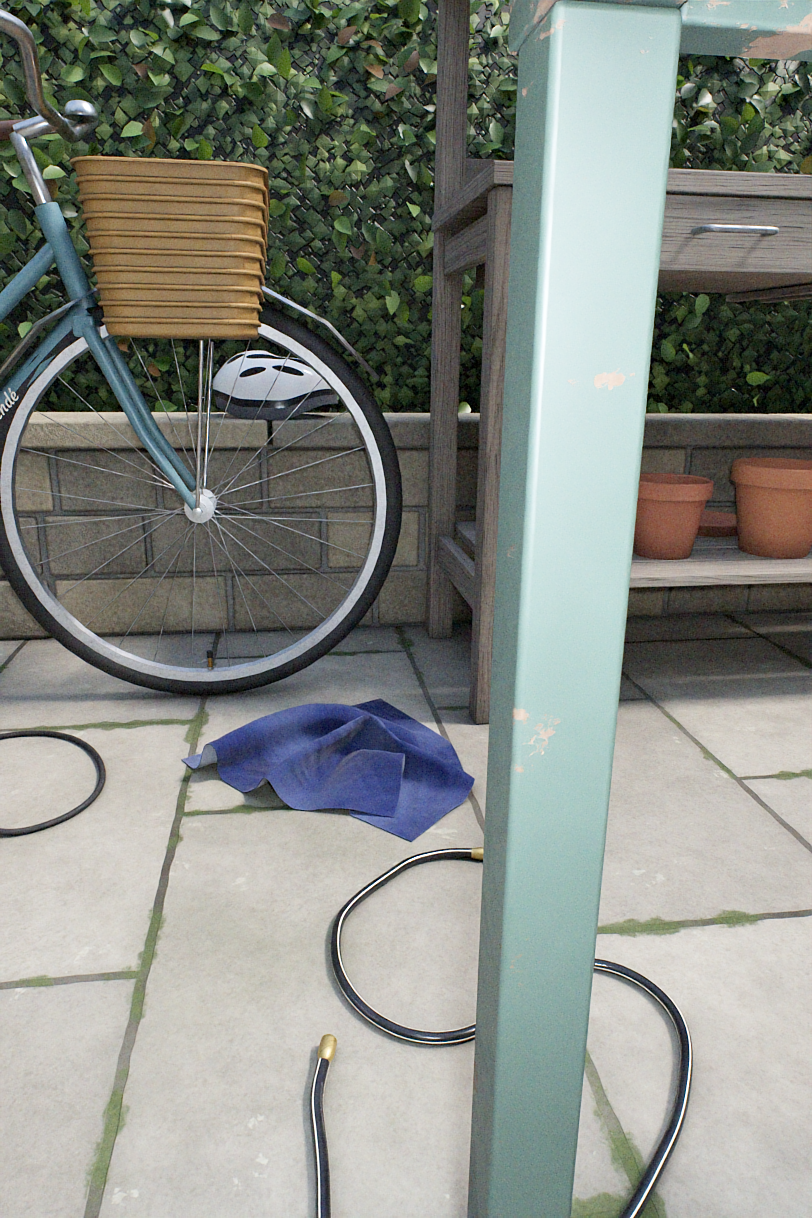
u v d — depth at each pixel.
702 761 1.277
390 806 1.126
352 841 1.056
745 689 1.557
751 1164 0.640
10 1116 0.672
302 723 1.268
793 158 2.276
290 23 2.079
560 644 0.265
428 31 2.147
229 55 2.044
